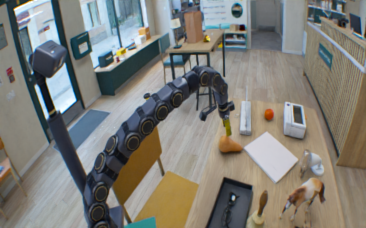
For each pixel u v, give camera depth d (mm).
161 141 2231
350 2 2603
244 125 899
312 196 445
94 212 441
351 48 1118
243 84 3039
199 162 1874
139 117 483
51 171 2061
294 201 460
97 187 440
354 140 1191
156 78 3849
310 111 924
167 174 1165
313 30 2284
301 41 3789
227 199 632
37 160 2298
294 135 790
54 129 411
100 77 3511
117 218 599
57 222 1449
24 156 2097
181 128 2366
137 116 488
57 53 350
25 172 2096
